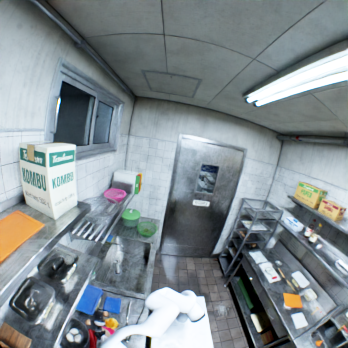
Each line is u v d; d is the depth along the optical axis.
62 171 0.338
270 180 1.893
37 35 0.158
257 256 1.291
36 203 0.303
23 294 0.153
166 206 1.889
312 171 1.163
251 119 1.552
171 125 1.641
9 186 0.250
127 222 1.554
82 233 0.666
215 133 1.690
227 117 1.644
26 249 0.169
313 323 0.337
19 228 0.201
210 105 1.450
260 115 1.284
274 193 1.807
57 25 0.205
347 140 0.629
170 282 1.580
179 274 1.752
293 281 0.848
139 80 1.013
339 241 0.628
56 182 0.315
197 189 5.472
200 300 0.830
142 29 0.385
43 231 0.249
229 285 1.594
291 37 0.237
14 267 0.110
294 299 0.653
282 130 1.529
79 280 0.383
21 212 0.254
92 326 0.393
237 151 1.757
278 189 1.734
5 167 0.228
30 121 0.311
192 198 1.887
